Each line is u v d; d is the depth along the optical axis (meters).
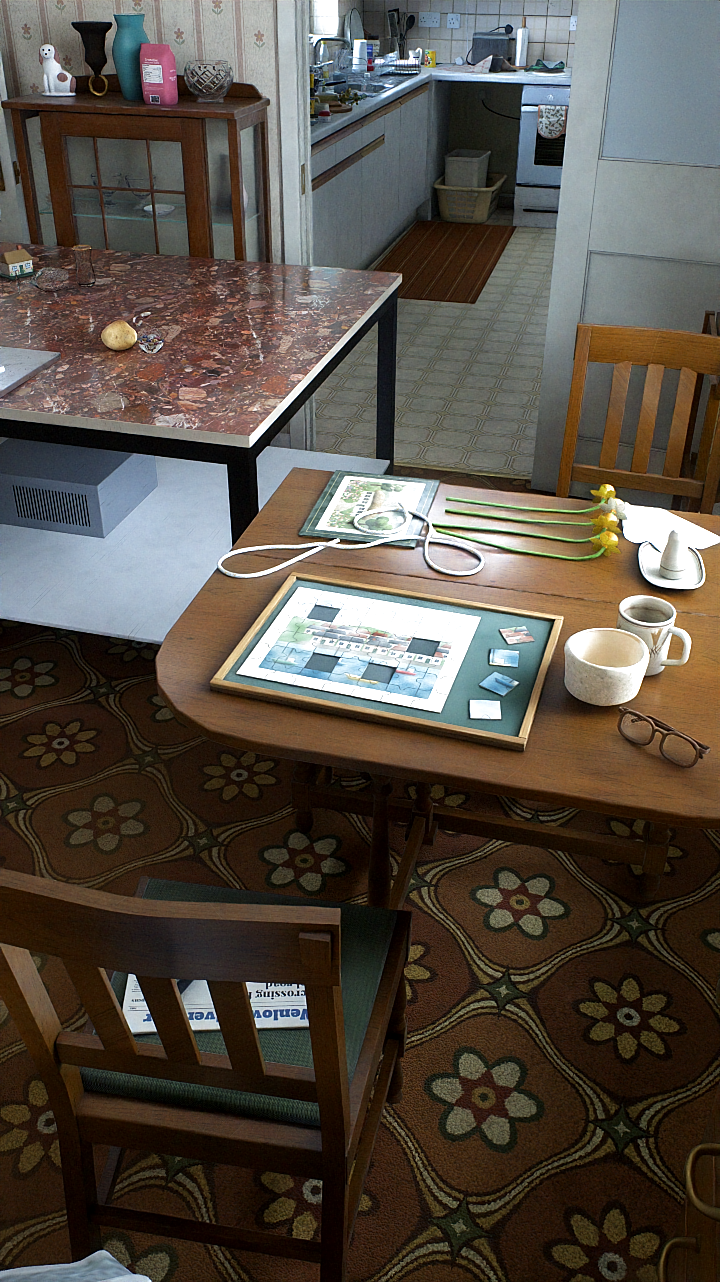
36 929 1.051
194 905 1.011
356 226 5.803
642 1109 1.842
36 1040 1.238
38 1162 1.755
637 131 3.188
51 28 3.516
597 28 3.079
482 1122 1.820
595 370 3.584
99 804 2.474
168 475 3.406
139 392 2.397
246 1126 1.341
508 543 1.970
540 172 7.116
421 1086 1.876
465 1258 1.633
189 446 2.255
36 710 2.770
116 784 2.532
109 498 3.041
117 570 2.899
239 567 1.889
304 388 2.529
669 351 2.501
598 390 3.613
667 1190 1.724
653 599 1.629
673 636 1.713
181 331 2.763
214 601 1.793
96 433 2.299
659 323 3.430
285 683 1.585
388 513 2.056
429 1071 1.901
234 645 1.683
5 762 2.596
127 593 2.799
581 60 3.135
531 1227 1.673
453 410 4.528
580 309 3.491
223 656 1.658
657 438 3.618
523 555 1.932
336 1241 1.374
